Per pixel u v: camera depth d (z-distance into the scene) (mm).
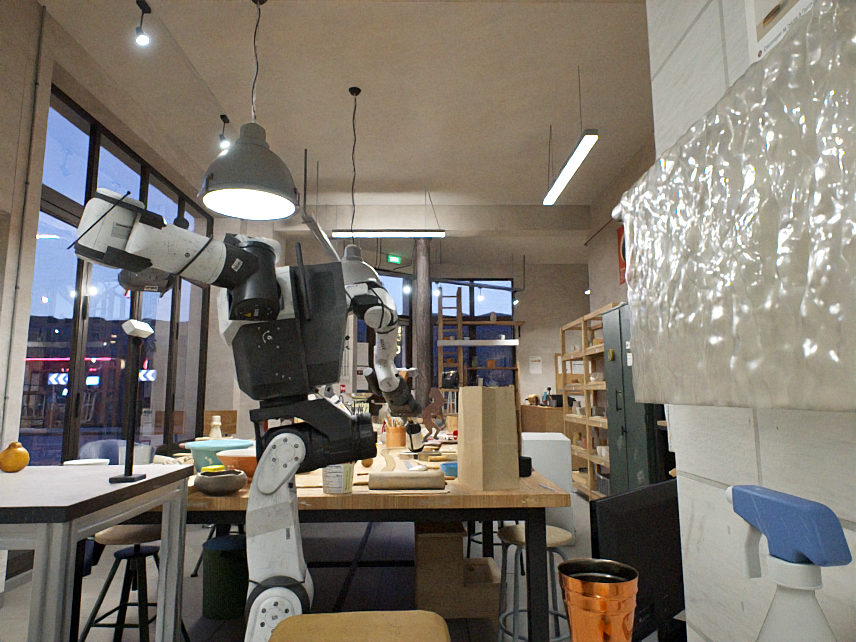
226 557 2714
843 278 347
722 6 650
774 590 558
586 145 3627
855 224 334
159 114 4435
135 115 4230
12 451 1462
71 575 1042
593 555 2154
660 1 818
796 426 524
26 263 3058
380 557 3716
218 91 4105
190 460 2623
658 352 618
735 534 627
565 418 6300
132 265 957
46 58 3227
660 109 820
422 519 1771
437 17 3313
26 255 3058
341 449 1291
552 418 7311
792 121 399
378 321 1571
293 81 3980
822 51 366
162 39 3501
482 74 3907
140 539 2186
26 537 1023
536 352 9436
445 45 3579
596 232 6381
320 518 1766
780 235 413
